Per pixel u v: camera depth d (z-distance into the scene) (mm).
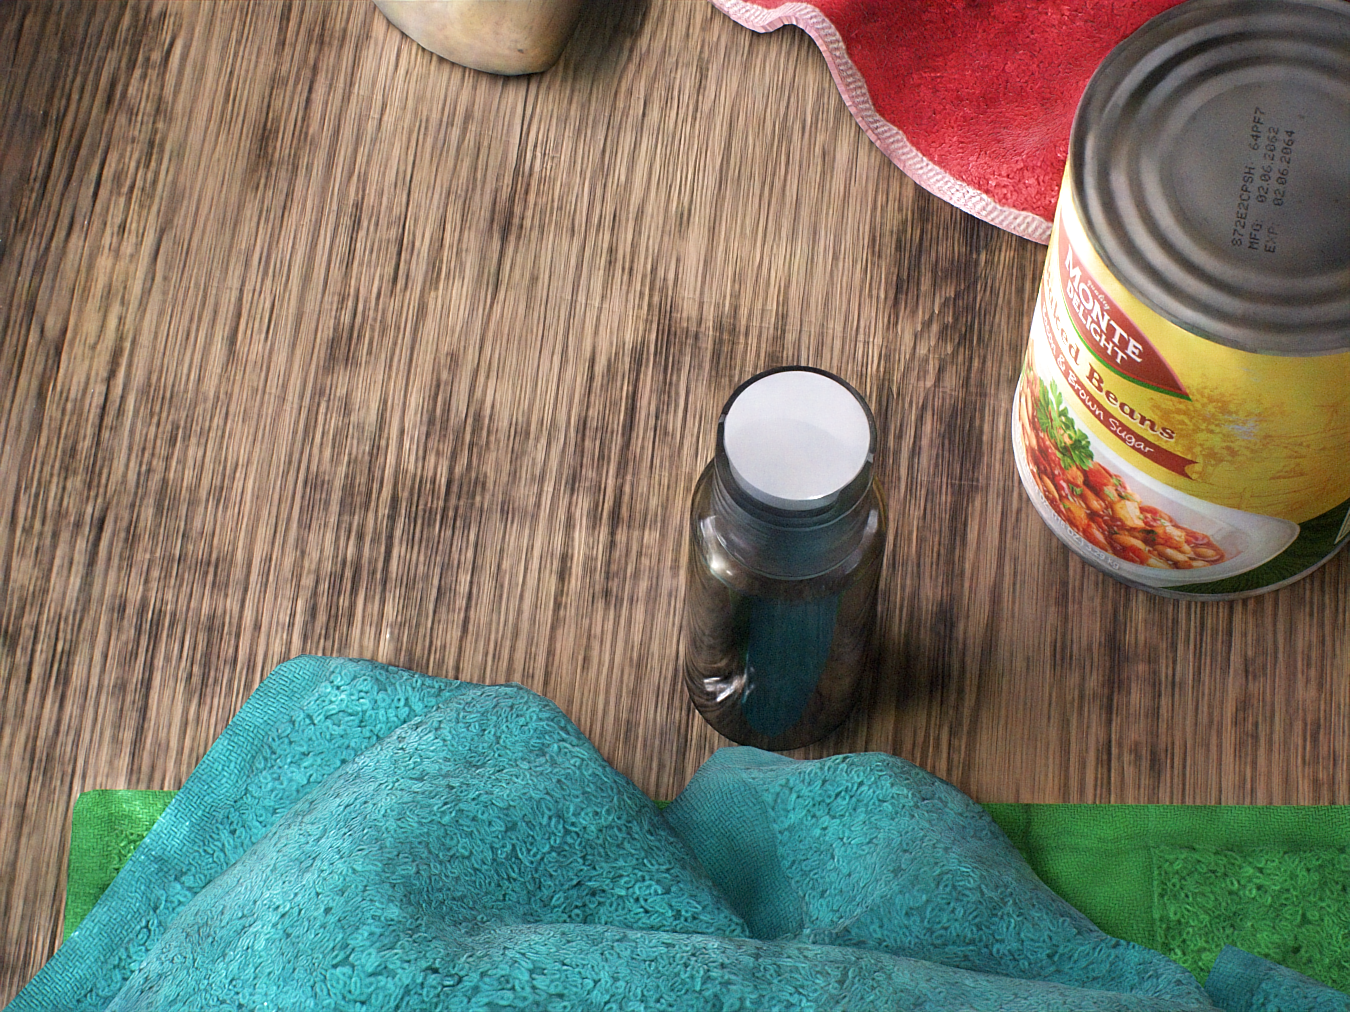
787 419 583
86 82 727
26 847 652
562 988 568
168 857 642
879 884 620
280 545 681
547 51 714
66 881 649
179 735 663
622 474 689
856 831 631
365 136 722
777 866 635
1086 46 732
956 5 730
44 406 693
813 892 630
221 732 663
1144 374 612
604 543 682
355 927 572
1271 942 644
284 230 712
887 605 678
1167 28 619
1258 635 676
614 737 664
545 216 715
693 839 630
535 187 718
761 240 713
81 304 704
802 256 711
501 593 677
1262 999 625
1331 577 682
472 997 565
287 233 712
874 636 675
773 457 581
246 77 728
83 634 672
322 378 697
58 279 706
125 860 647
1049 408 656
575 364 700
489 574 679
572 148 722
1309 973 641
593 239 712
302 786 645
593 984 569
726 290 708
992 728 667
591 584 678
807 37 735
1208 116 611
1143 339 603
